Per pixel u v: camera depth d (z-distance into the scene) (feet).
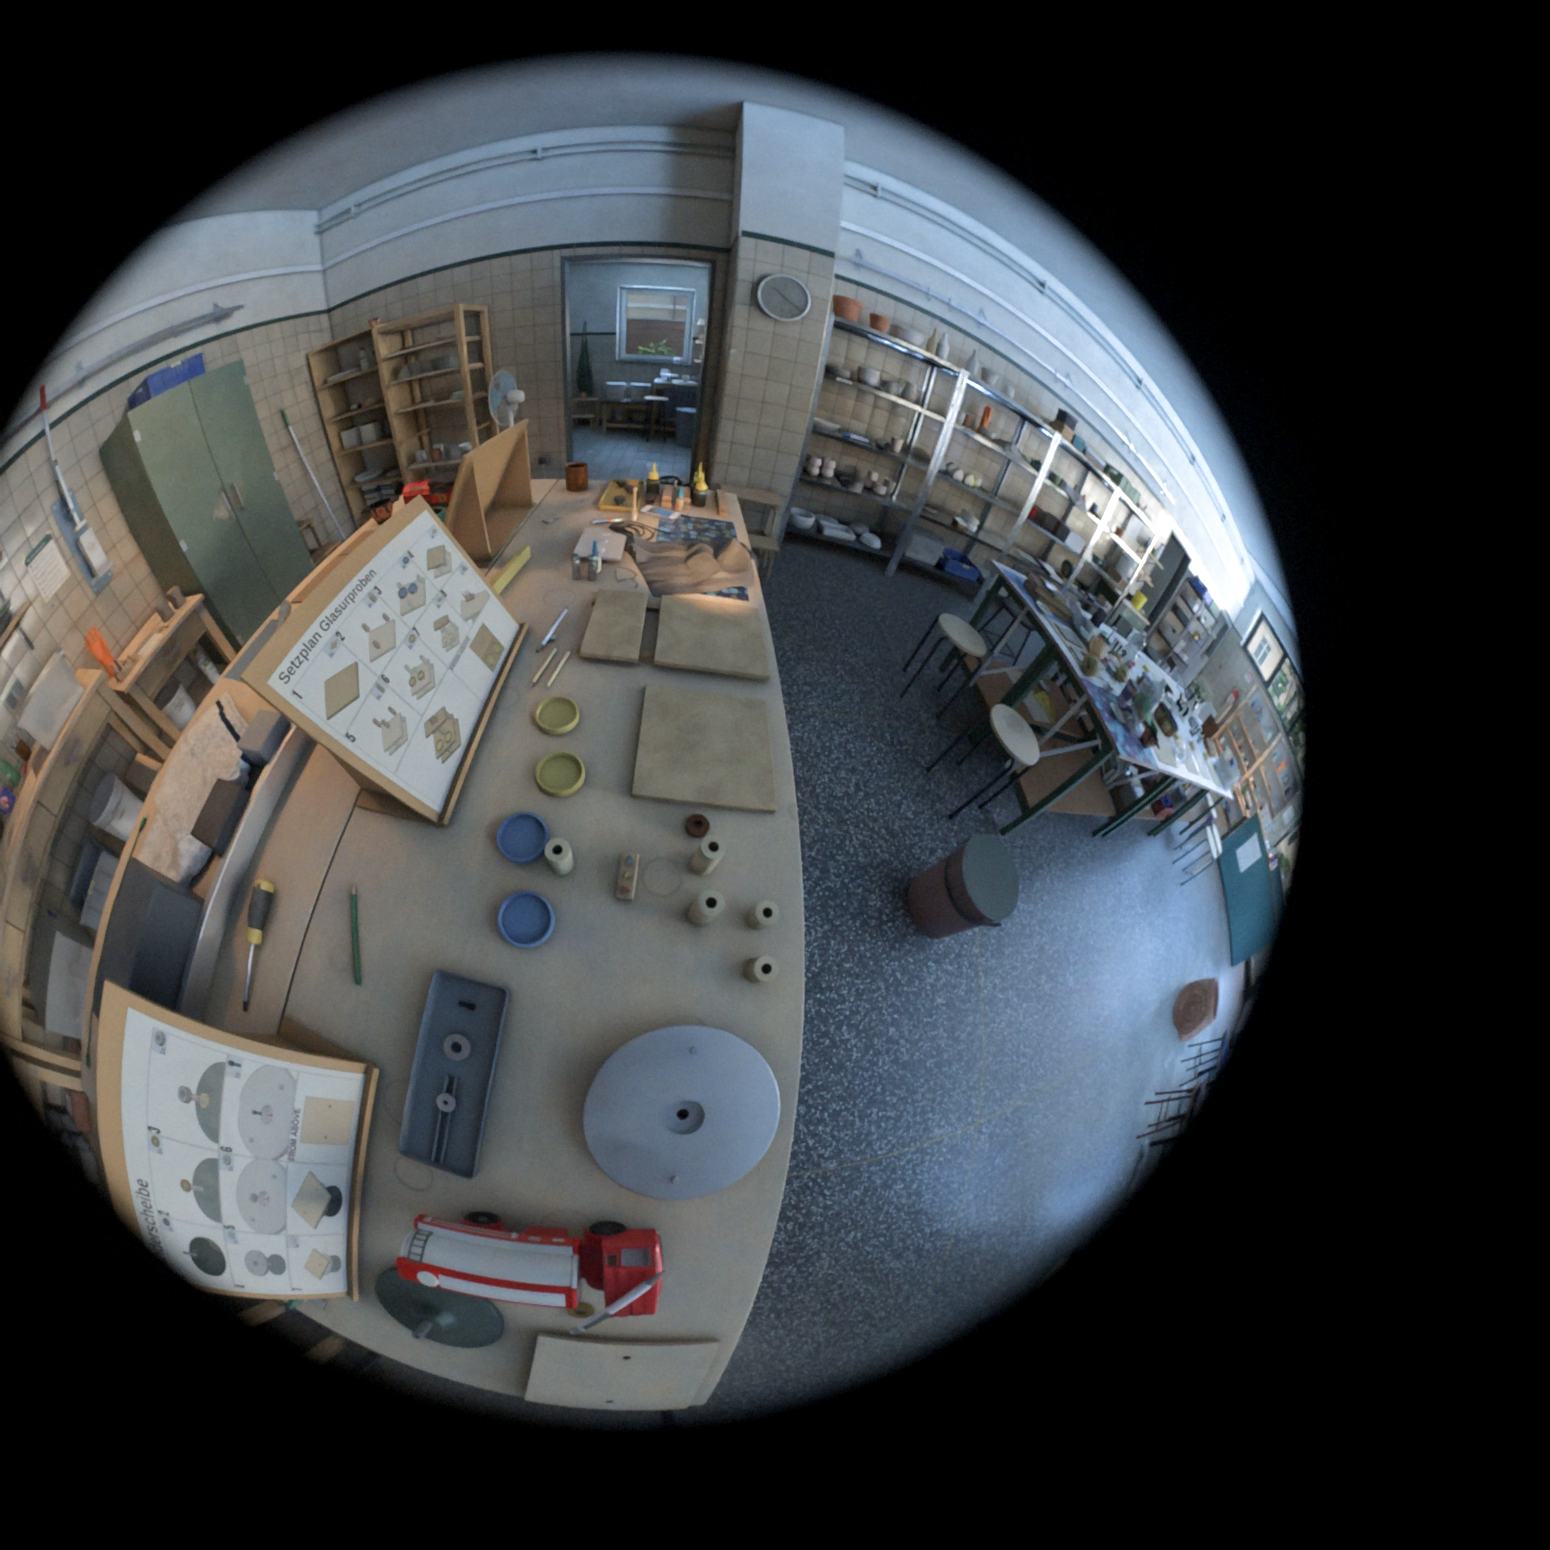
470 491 2.654
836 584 8.027
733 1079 1.096
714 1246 0.715
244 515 4.587
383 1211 0.709
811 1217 1.885
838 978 3.538
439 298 5.209
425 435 8.269
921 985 3.358
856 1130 2.474
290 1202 0.474
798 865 1.717
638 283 10.703
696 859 1.622
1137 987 2.141
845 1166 2.225
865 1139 2.384
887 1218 1.621
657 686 2.295
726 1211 0.826
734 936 1.537
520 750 2.068
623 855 1.718
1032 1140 1.533
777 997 1.376
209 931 1.235
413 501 1.826
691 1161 0.909
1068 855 4.053
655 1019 1.343
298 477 6.886
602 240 4.164
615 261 9.642
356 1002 1.286
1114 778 4.004
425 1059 1.182
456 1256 0.506
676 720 2.152
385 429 7.519
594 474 11.705
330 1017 1.223
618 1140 0.967
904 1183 1.886
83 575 2.189
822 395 6.498
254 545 5.063
